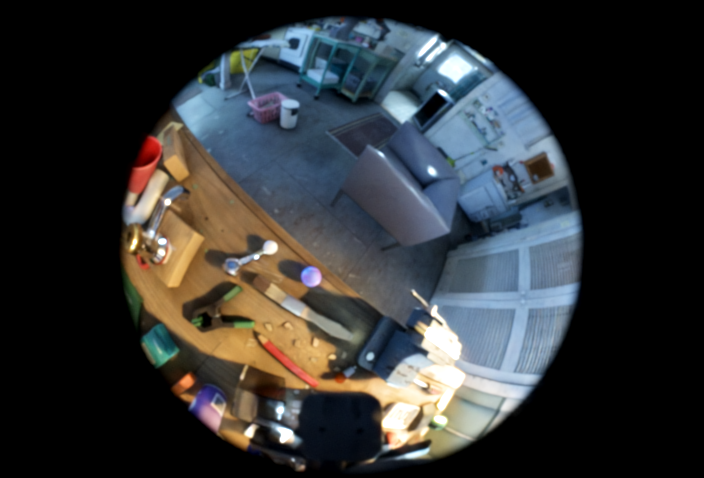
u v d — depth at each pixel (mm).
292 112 1119
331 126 1557
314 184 1315
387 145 1208
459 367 802
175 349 137
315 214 1262
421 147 1007
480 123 1431
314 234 1224
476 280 1269
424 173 1107
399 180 743
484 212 2050
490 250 1312
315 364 252
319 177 1350
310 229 1218
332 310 291
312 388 236
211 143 965
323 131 1492
